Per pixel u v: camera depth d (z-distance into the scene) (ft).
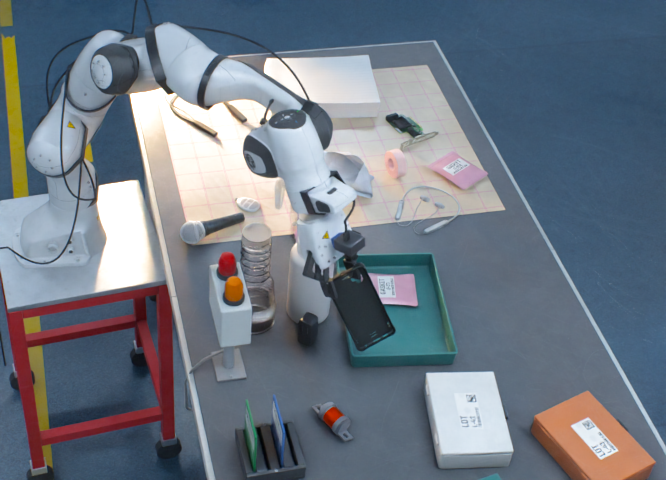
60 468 10.309
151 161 9.239
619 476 7.057
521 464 7.271
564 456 7.202
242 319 7.108
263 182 9.143
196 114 9.745
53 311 8.785
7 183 13.146
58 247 8.944
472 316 8.216
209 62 7.248
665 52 16.345
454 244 8.775
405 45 10.809
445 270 8.551
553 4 17.109
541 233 8.968
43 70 14.853
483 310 8.269
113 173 13.422
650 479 7.261
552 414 7.383
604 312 12.327
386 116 9.850
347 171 9.285
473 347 7.991
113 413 10.813
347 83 10.003
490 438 7.200
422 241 8.772
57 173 8.266
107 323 10.748
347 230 7.008
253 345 7.848
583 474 7.068
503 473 7.208
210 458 7.138
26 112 14.163
